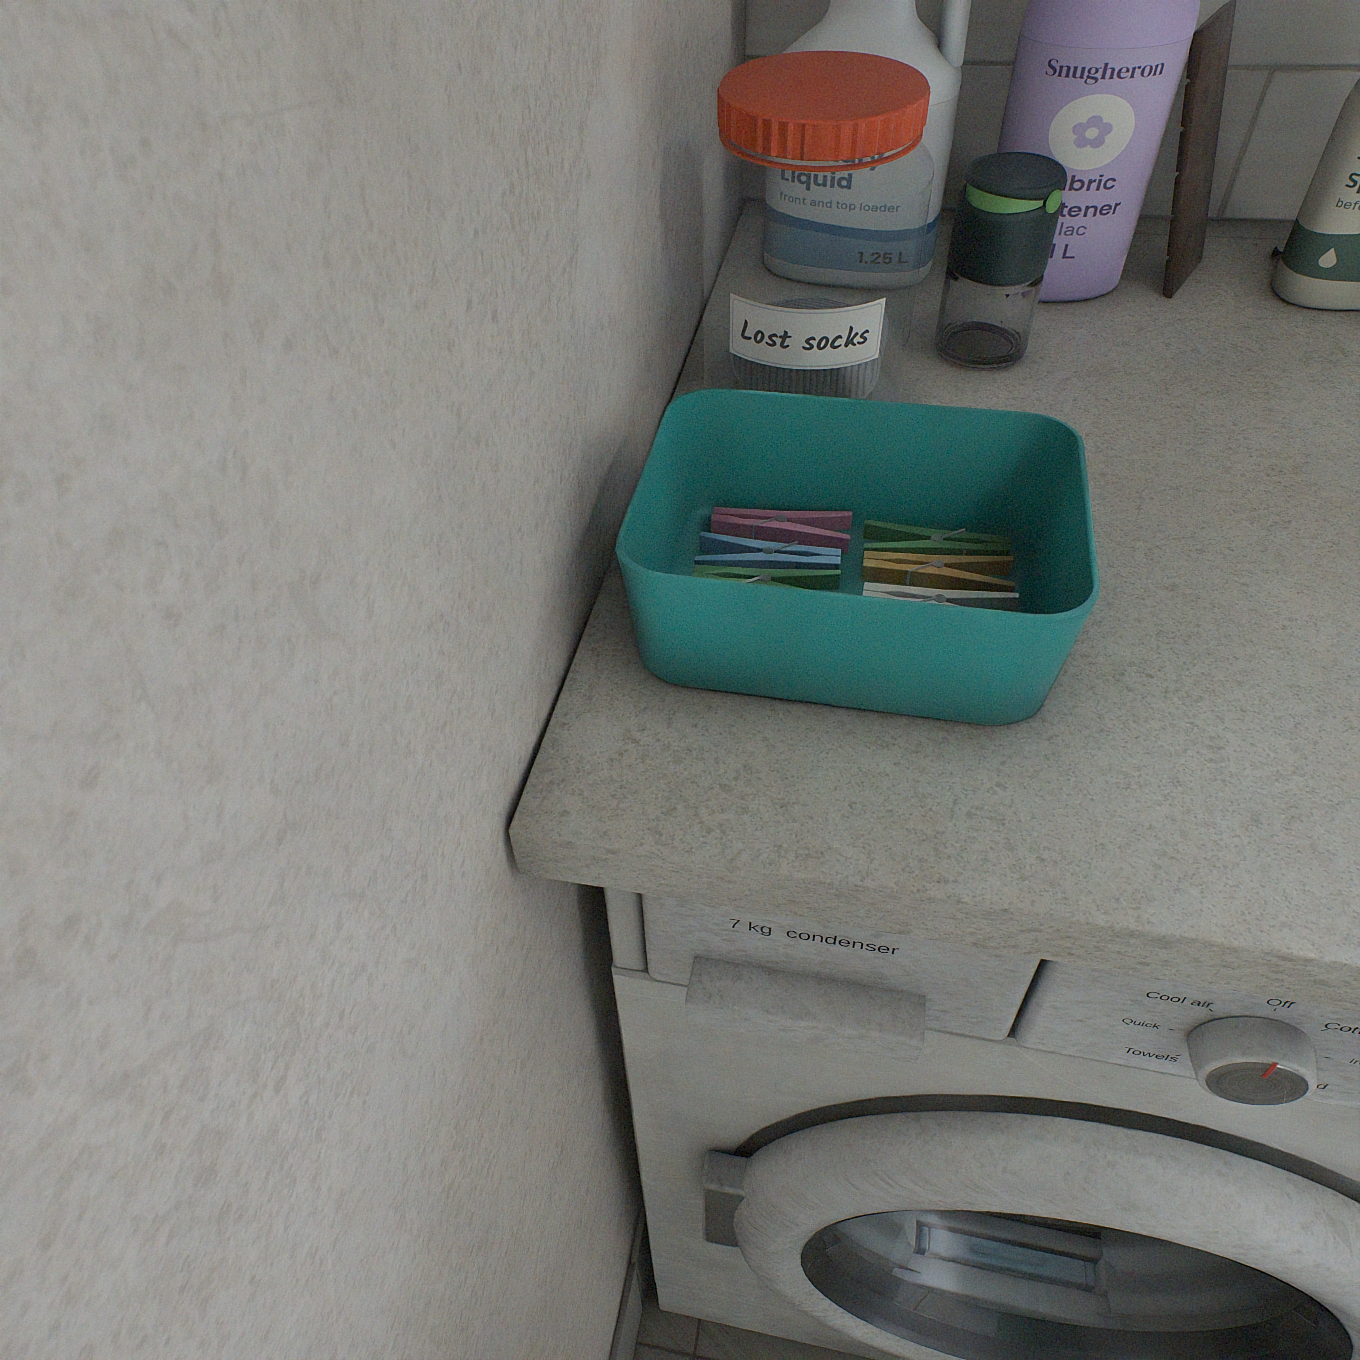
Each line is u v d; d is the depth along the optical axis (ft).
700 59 2.133
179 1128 0.785
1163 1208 1.875
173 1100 0.773
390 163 0.916
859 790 1.475
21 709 0.583
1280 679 1.601
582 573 1.718
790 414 1.758
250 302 0.741
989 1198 1.966
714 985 1.786
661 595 1.457
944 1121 2.023
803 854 1.403
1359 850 1.388
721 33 2.317
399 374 0.980
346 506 0.911
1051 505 1.710
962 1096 2.091
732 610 1.452
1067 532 1.578
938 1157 1.998
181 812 0.735
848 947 1.705
